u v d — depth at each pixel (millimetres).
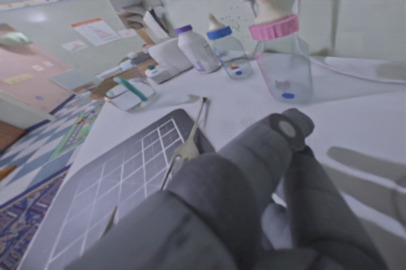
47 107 2846
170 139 171
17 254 699
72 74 3745
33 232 774
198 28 589
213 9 411
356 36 201
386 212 73
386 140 102
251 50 420
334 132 119
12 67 2928
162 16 855
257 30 117
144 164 149
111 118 284
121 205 117
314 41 253
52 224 121
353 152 102
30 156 1565
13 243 754
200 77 338
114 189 133
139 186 128
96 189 139
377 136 107
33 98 2751
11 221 882
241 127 156
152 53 387
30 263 100
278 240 54
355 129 116
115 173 150
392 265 60
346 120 126
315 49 263
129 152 173
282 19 111
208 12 443
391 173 86
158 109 256
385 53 191
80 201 132
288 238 52
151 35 1912
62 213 127
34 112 2342
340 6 190
